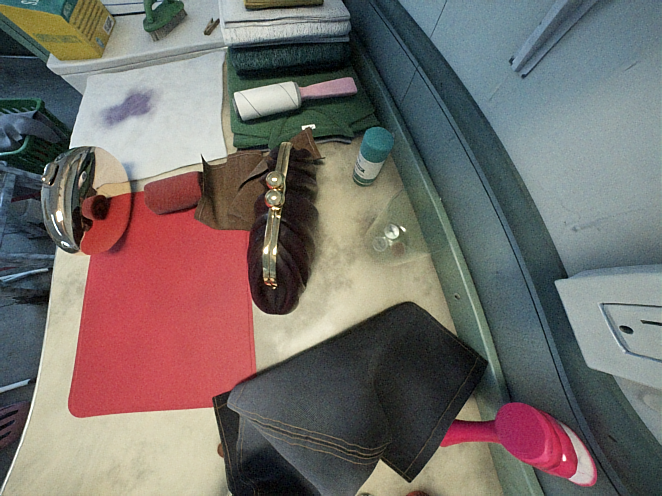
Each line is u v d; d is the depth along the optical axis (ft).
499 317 0.787
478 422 0.686
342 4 1.043
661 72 0.310
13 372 2.919
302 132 1.138
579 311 0.407
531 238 0.586
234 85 1.238
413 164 1.089
